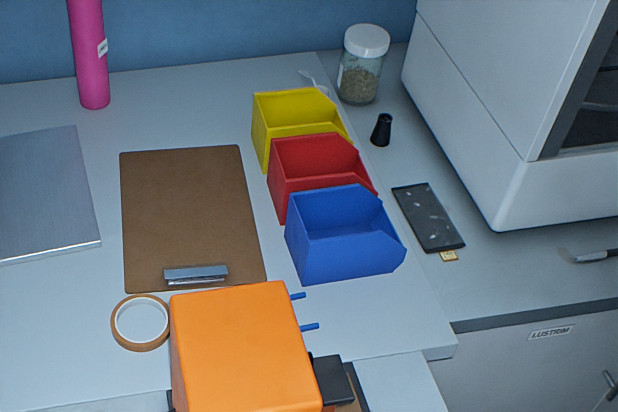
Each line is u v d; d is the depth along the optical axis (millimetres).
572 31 769
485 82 951
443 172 1087
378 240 901
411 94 1176
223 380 606
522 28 856
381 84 1238
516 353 1024
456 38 1012
